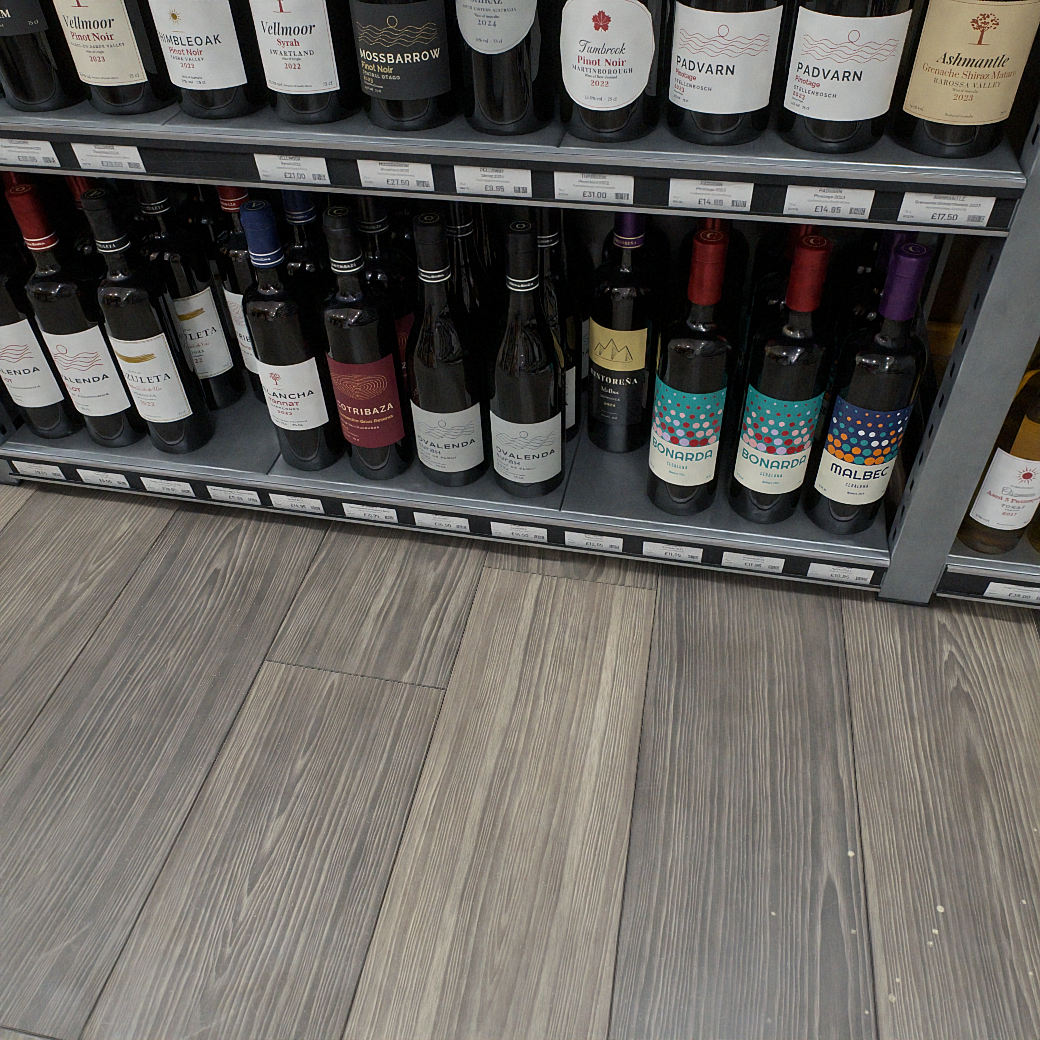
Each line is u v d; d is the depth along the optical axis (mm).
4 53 758
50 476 1096
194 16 711
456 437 955
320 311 892
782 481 904
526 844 765
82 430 1102
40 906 739
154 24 756
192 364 1020
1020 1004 665
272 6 692
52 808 802
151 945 714
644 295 902
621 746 831
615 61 663
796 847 757
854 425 841
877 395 811
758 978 683
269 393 965
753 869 744
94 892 746
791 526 947
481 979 688
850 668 887
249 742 846
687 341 823
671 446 901
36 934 723
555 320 938
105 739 853
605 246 976
